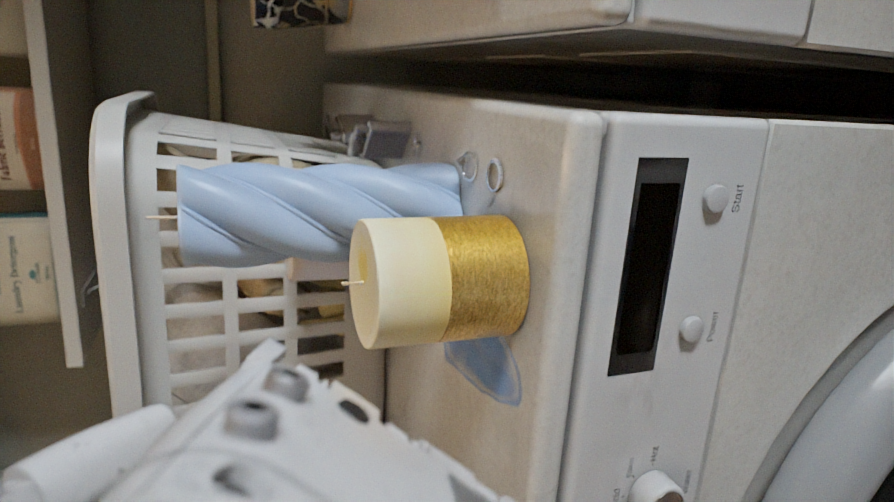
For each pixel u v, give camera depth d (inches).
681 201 12.98
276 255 16.24
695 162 12.85
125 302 19.21
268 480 2.34
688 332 13.95
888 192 15.58
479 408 16.57
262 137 26.10
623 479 14.79
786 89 50.25
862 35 13.23
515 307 13.50
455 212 16.81
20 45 30.49
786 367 16.07
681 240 13.31
